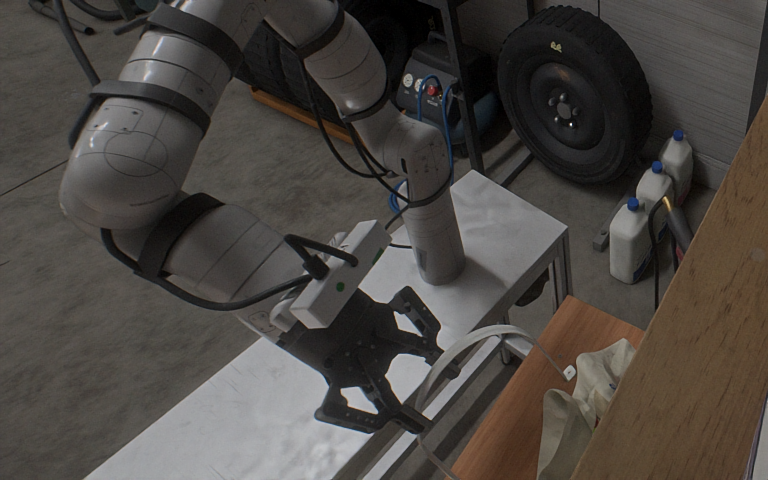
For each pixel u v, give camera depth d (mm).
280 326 486
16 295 1750
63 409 1549
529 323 1927
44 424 1518
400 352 619
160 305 1792
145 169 460
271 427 928
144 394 1604
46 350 1650
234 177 2189
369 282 1139
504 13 2465
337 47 778
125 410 1569
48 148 2162
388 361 587
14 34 2588
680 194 2358
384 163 980
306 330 528
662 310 332
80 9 2782
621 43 2049
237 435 912
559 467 755
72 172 441
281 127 2411
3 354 1626
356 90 828
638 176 2445
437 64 2265
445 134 2299
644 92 2108
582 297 2028
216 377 970
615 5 2225
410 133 971
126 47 2632
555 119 2173
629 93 2018
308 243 467
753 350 321
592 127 2134
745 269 362
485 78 2405
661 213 2158
